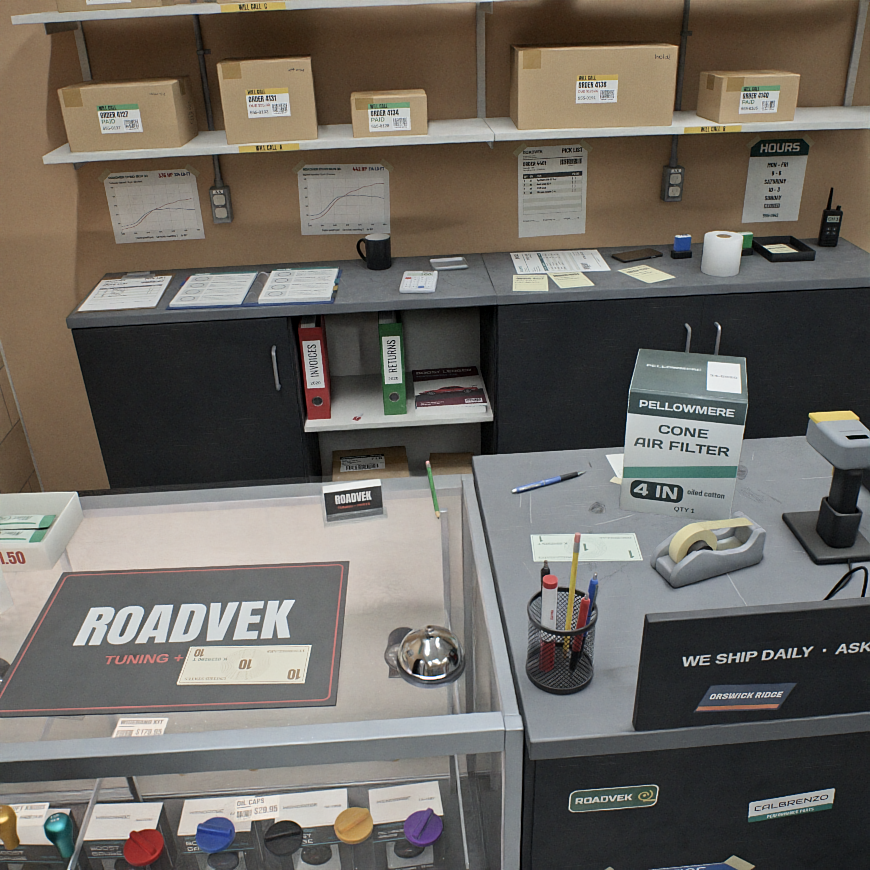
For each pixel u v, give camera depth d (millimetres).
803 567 1193
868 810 1082
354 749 973
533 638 986
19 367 2831
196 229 2652
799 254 2560
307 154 2568
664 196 2654
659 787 1031
